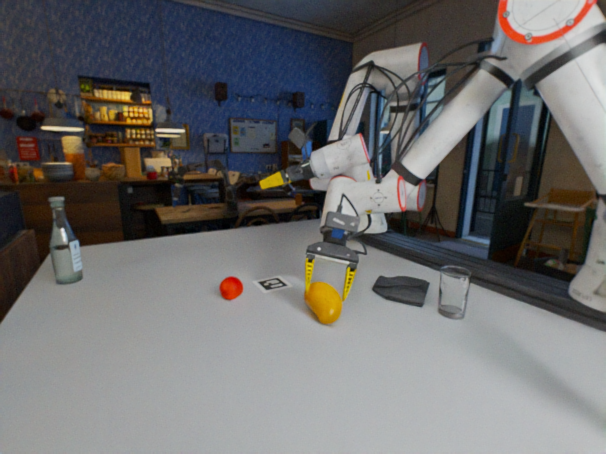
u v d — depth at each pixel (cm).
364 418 39.8
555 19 44.2
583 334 59.0
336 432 37.8
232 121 531.4
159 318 63.8
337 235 67.0
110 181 282.7
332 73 611.0
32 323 61.6
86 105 425.2
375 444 36.2
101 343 55.3
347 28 579.1
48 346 54.3
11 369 48.5
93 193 278.5
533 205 317.4
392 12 513.6
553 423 39.2
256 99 546.0
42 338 56.7
